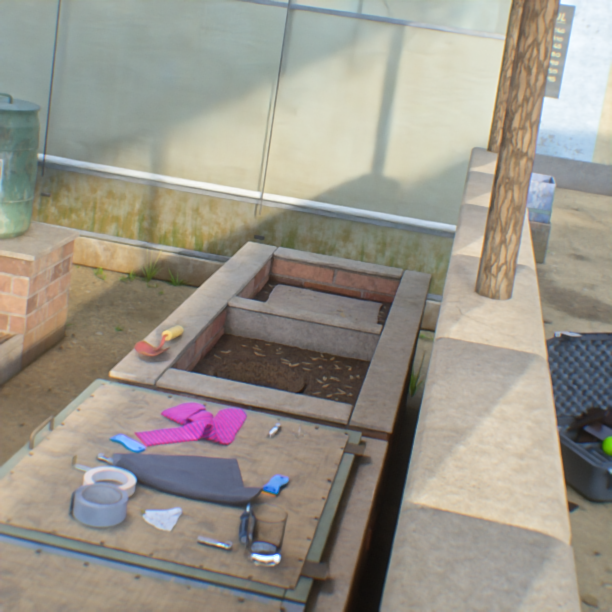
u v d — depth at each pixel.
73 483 2.415
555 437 1.624
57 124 6.284
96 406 2.842
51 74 6.237
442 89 5.851
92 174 6.293
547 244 8.060
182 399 2.969
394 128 5.934
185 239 6.269
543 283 7.505
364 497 2.604
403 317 4.110
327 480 2.606
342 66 5.927
